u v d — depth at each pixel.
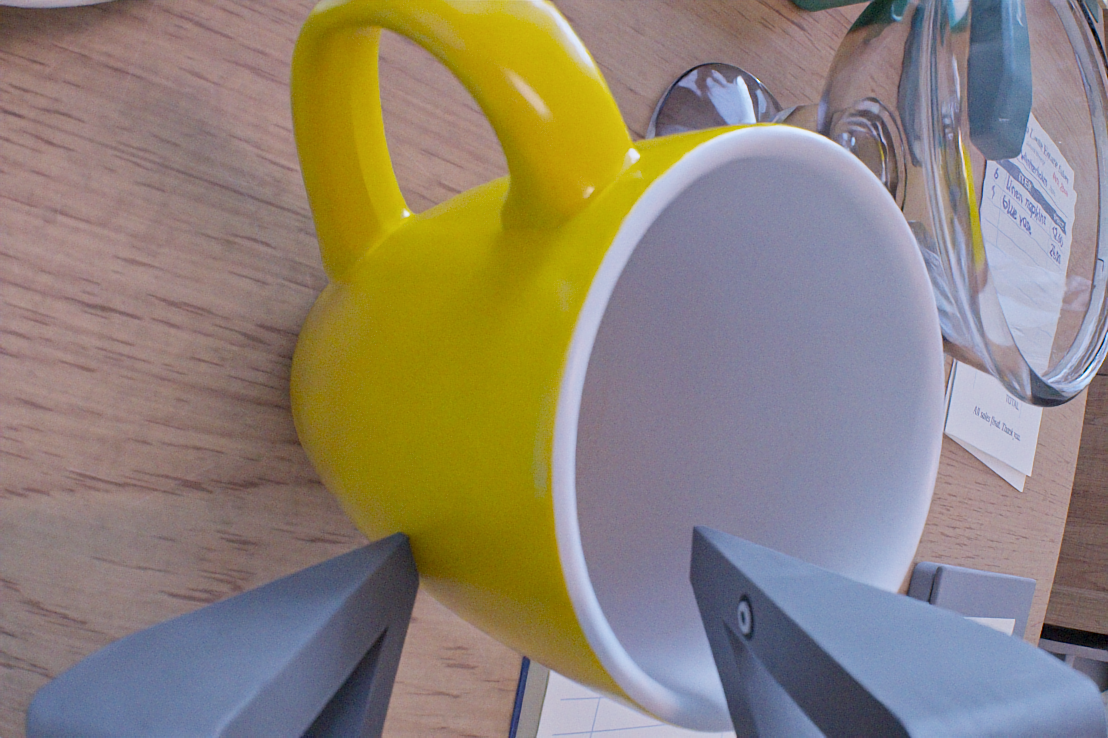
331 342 0.158
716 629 0.130
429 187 0.215
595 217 0.113
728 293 0.184
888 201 0.146
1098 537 1.316
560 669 0.125
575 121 0.112
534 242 0.119
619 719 0.252
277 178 0.190
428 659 0.222
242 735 0.074
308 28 0.119
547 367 0.107
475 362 0.117
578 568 0.107
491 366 0.115
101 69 0.161
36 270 0.157
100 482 0.168
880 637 0.091
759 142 0.124
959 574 0.366
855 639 0.091
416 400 0.127
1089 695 0.070
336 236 0.162
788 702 0.115
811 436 0.178
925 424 0.161
